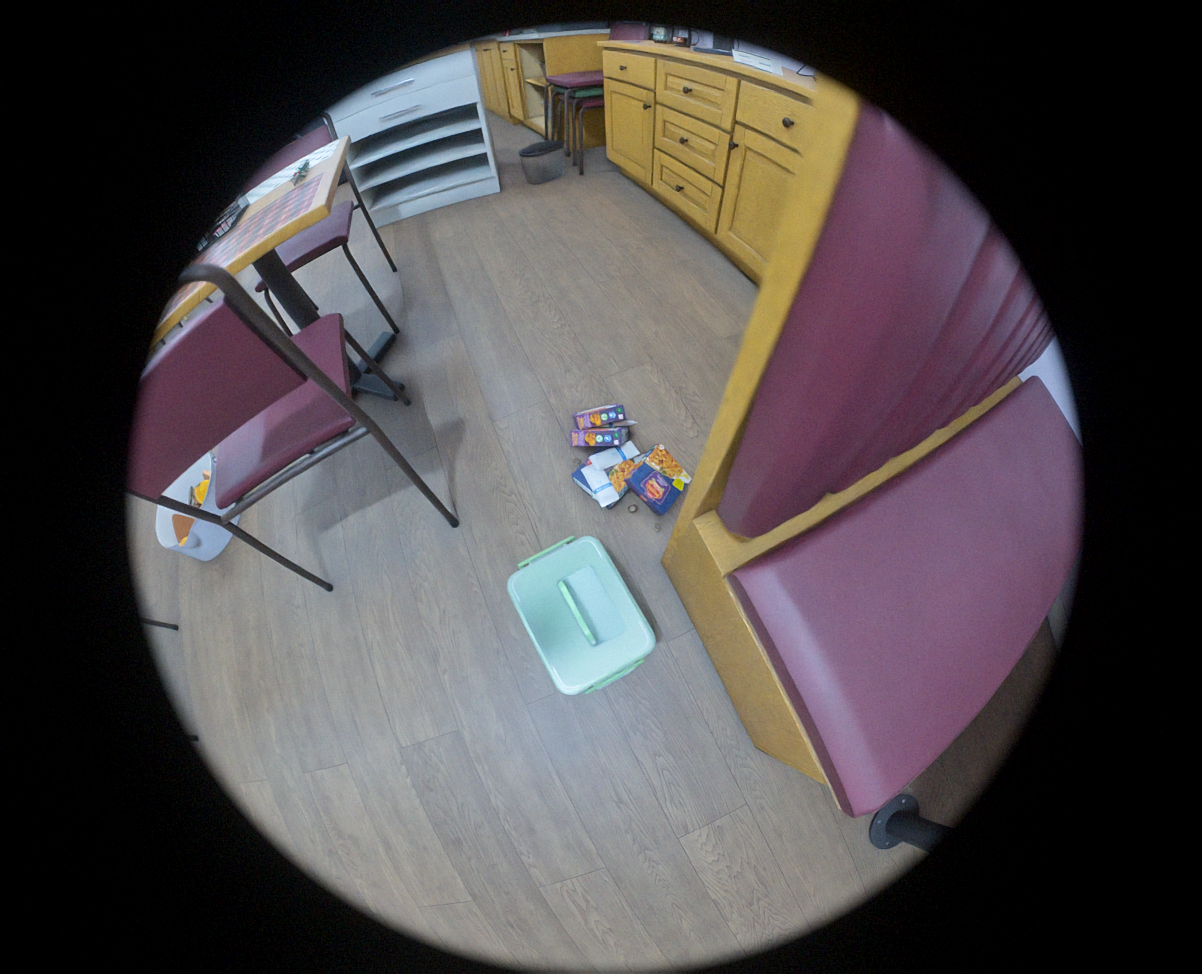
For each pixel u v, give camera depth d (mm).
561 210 1646
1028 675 753
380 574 978
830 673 446
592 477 1002
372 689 858
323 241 931
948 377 325
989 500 531
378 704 843
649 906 635
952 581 485
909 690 428
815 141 137
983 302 221
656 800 753
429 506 1052
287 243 975
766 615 500
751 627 551
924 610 471
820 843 669
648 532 1006
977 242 156
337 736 803
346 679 865
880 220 141
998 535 505
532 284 1404
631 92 1178
